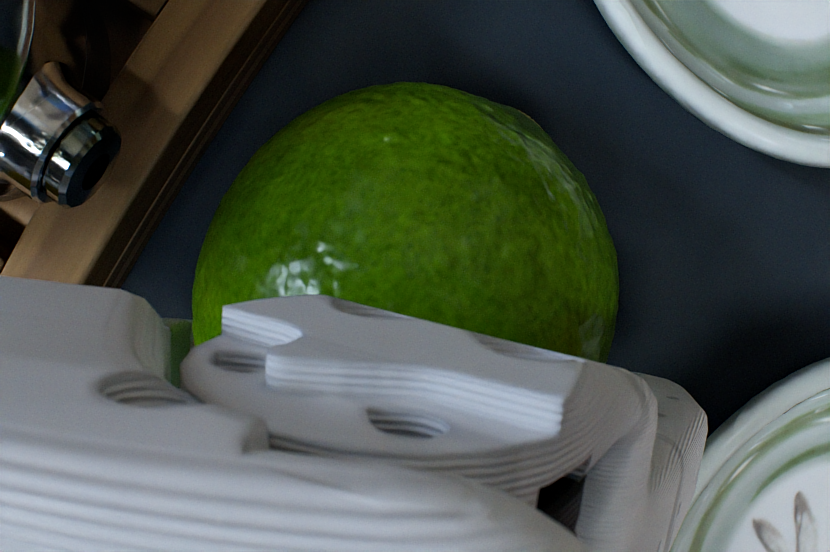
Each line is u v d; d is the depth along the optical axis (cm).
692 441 7.2
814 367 11.1
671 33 11.8
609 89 13.1
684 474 6.8
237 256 8.2
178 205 12.8
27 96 8.5
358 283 7.5
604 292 8.6
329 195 7.8
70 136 8.7
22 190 8.9
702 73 11.6
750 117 10.9
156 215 12.3
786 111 11.8
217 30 10.7
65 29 9.2
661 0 12.0
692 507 11.8
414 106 8.5
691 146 13.2
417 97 8.6
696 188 13.2
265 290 7.8
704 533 12.3
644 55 10.8
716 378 13.3
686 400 8.4
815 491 12.6
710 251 13.2
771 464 12.4
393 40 12.9
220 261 8.4
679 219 13.2
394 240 7.6
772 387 11.1
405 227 7.6
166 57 10.7
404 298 7.5
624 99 13.1
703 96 10.8
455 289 7.6
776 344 13.3
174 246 12.8
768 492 12.5
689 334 13.2
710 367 13.3
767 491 12.5
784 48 12.3
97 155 9.1
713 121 10.9
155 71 10.7
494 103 9.9
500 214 7.8
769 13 12.3
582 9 13.0
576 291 8.2
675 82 10.8
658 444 6.4
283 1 11.5
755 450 12.2
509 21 13.0
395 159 7.9
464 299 7.6
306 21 12.8
